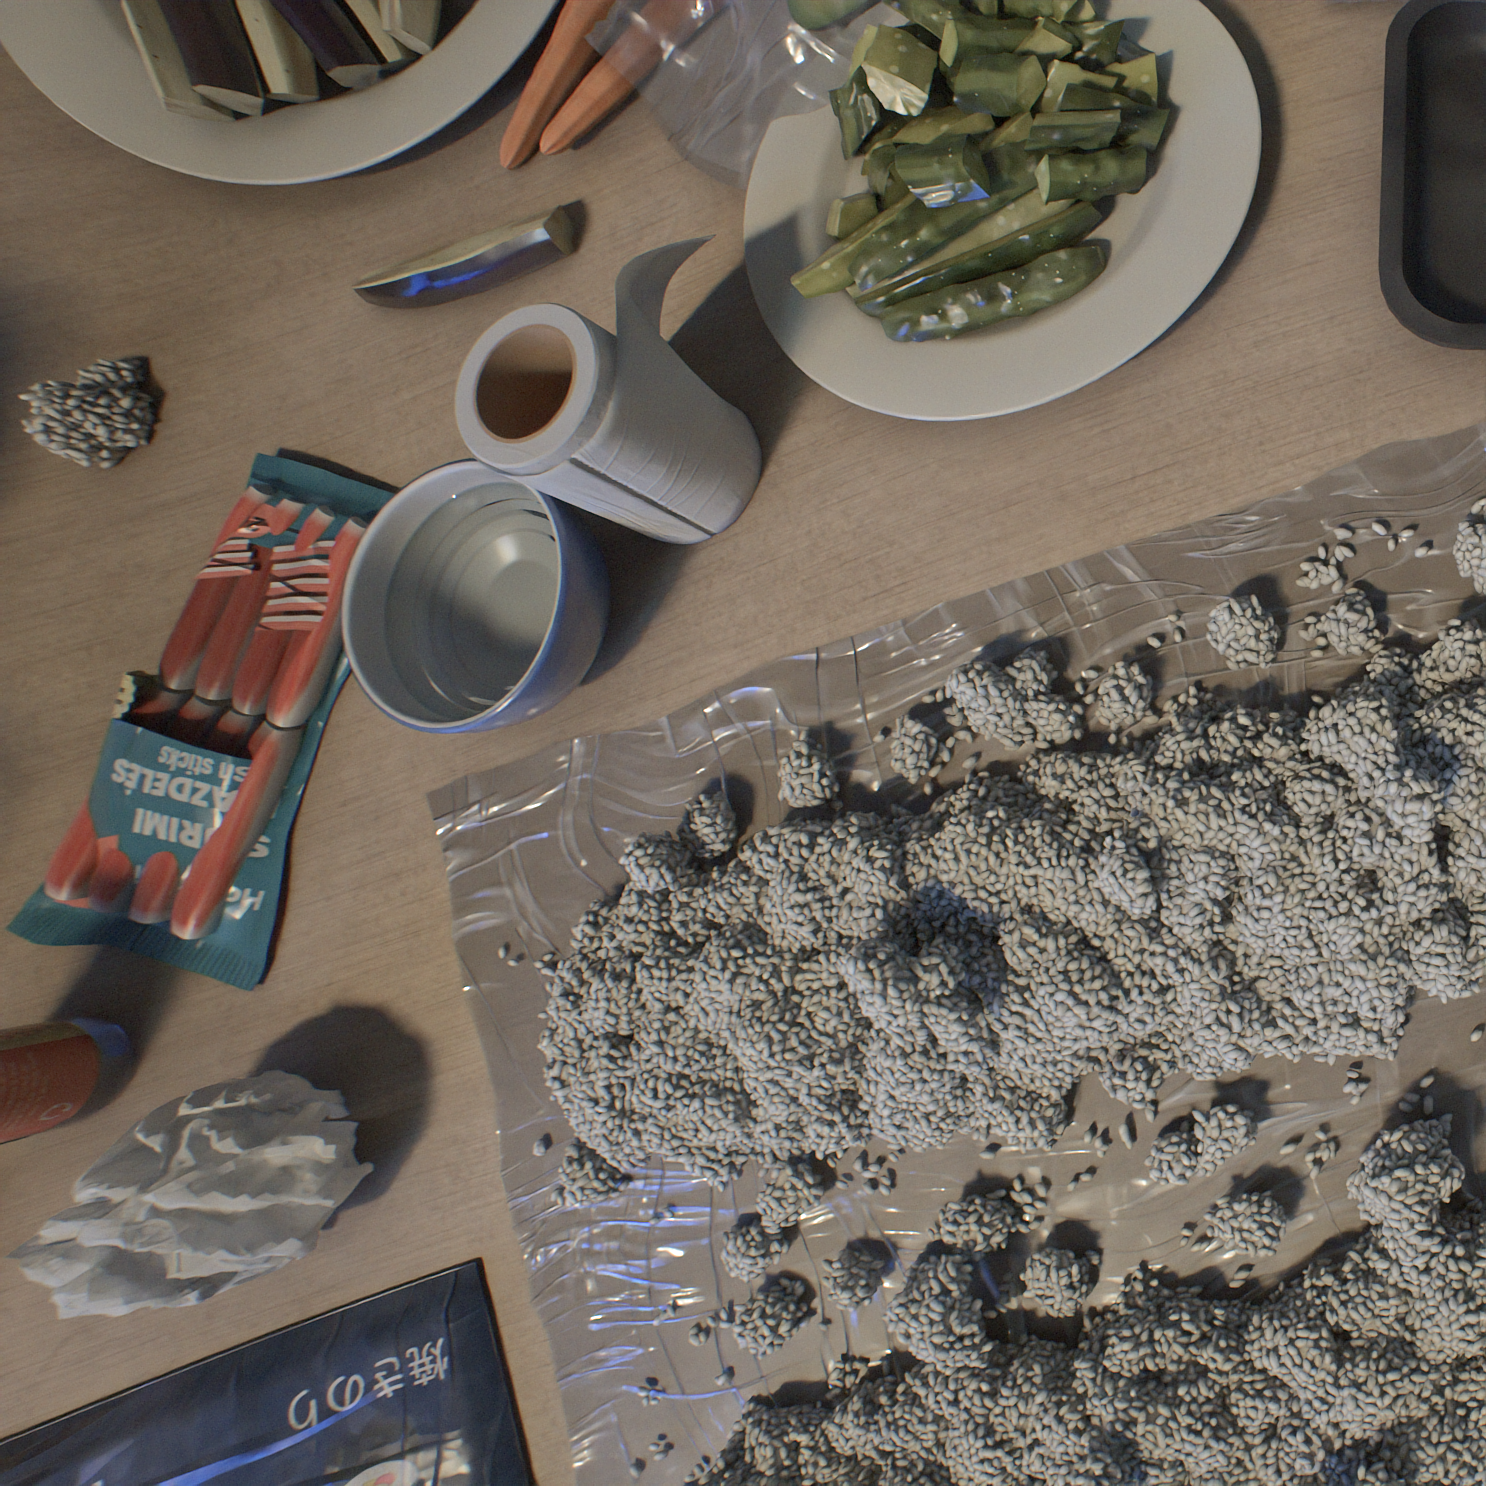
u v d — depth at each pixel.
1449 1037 0.370
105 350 0.415
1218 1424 0.326
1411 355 0.402
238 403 0.411
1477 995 0.371
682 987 0.342
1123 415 0.400
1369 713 0.354
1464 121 0.410
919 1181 0.364
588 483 0.323
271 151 0.408
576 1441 0.352
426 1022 0.374
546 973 0.373
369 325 0.414
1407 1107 0.364
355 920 0.380
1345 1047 0.353
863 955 0.322
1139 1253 0.361
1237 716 0.366
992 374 0.387
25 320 0.417
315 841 0.384
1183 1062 0.360
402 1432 0.344
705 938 0.356
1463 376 0.400
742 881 0.356
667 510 0.365
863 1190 0.364
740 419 0.390
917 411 0.385
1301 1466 0.321
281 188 0.424
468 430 0.302
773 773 0.385
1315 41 0.421
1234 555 0.392
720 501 0.382
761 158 0.401
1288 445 0.398
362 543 0.345
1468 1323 0.326
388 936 0.379
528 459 0.301
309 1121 0.337
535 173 0.422
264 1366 0.351
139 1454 0.345
